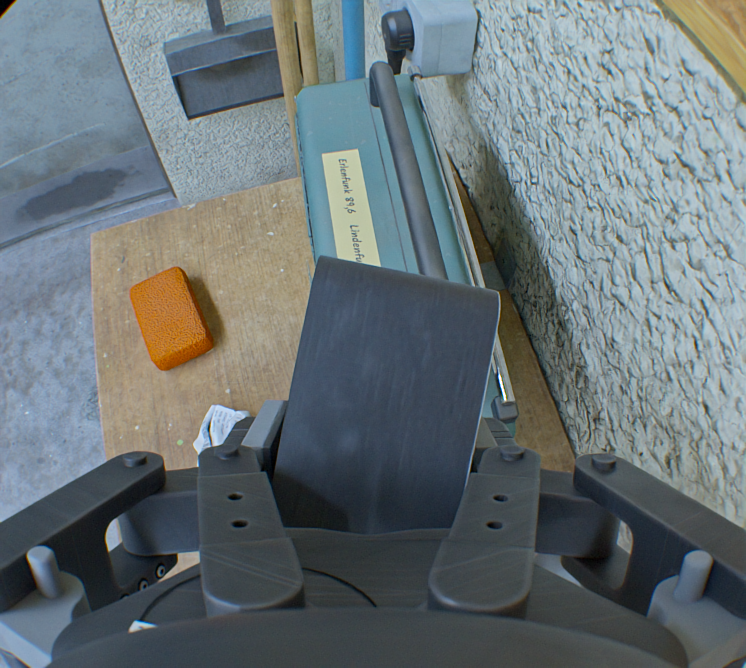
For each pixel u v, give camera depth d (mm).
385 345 122
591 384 421
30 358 1475
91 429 1396
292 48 790
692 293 275
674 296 292
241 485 96
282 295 530
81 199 1589
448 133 599
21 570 74
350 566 83
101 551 95
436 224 368
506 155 462
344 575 81
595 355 404
